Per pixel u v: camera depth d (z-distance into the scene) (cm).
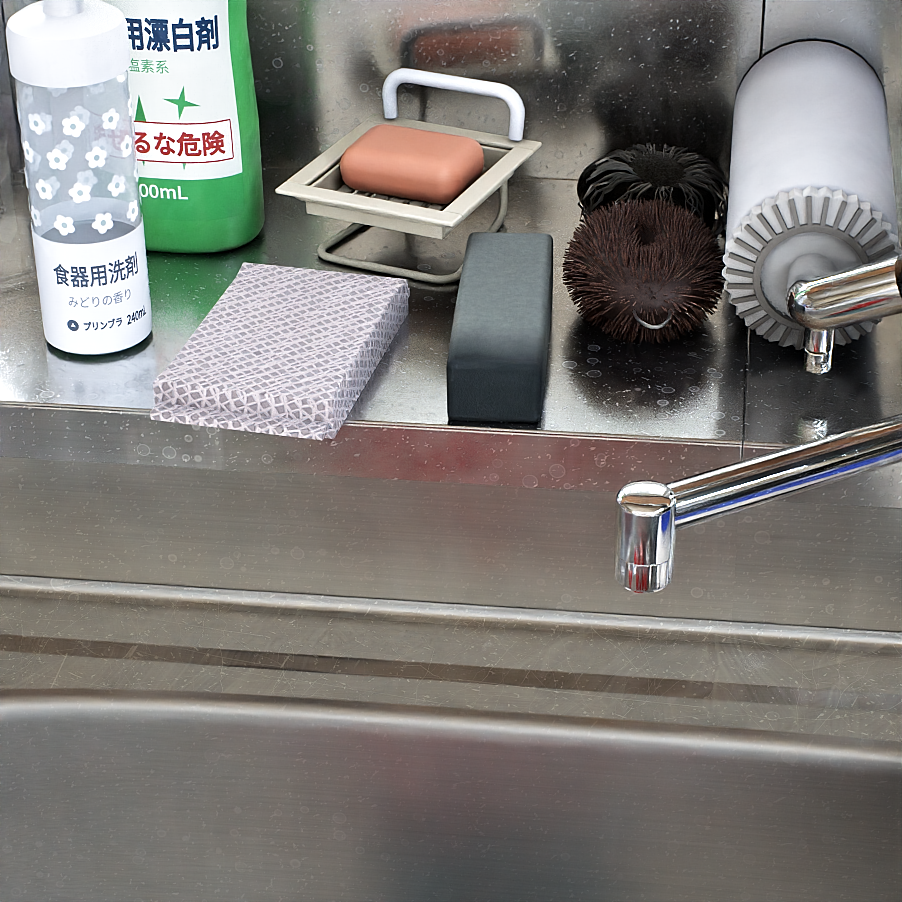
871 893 106.1
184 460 108.0
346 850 109.3
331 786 107.5
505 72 126.3
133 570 112.2
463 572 109.7
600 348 111.5
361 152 118.6
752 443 103.5
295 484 108.3
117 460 108.5
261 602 112.0
